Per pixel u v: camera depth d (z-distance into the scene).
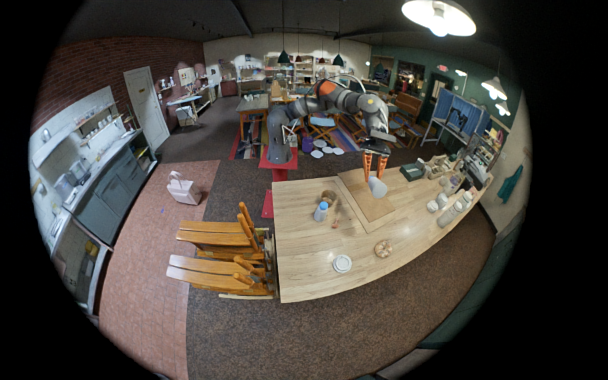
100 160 1.150
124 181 1.465
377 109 0.526
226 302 0.851
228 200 1.854
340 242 0.562
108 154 1.273
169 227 1.430
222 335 0.563
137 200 1.691
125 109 1.837
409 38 2.466
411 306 0.543
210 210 1.710
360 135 3.220
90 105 0.944
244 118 4.138
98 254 0.631
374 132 0.501
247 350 0.468
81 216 0.541
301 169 2.327
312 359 0.382
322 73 6.579
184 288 0.877
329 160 2.489
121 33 1.044
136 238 1.177
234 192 1.969
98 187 0.931
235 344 0.506
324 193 0.761
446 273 0.611
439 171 0.776
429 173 0.794
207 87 4.953
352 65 6.324
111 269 0.664
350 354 0.352
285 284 0.431
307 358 0.398
